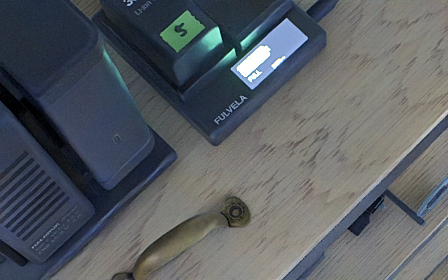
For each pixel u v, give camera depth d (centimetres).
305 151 61.8
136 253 60.4
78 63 44.9
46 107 45.7
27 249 55.5
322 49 62.7
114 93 49.9
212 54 59.3
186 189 61.3
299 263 61.5
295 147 61.9
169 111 62.4
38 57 44.8
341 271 104.2
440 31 63.6
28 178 49.3
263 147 61.9
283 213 60.9
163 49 56.4
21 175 48.5
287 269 60.2
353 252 104.6
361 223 102.7
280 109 62.4
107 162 55.3
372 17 63.8
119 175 57.8
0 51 44.8
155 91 62.7
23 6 45.3
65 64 44.8
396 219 105.4
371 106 62.5
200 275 60.0
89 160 53.4
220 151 61.8
